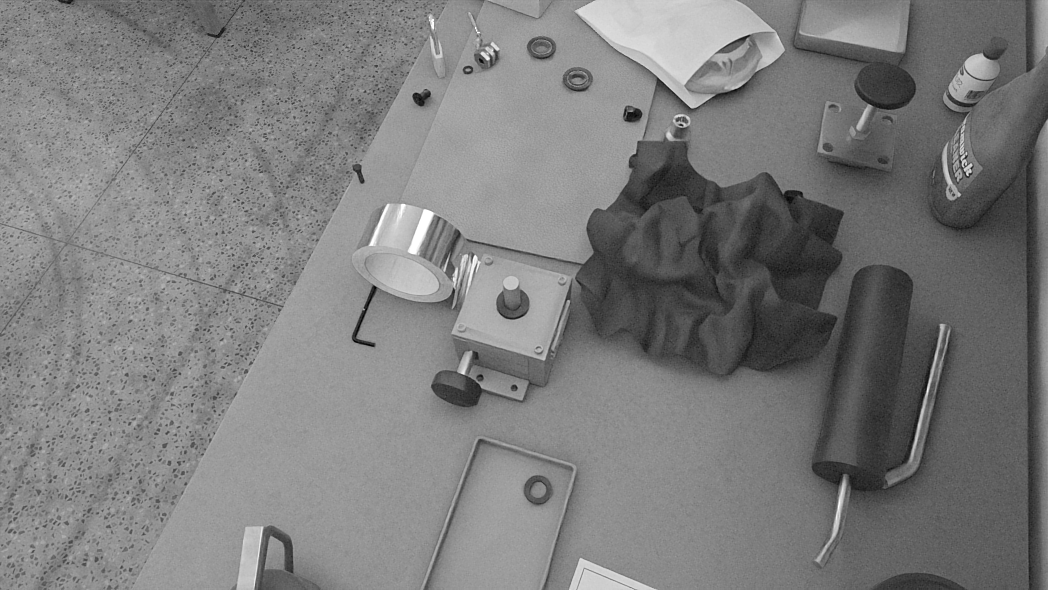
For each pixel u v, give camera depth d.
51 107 2.048
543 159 0.873
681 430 0.712
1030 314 0.800
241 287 1.749
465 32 0.987
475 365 0.743
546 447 0.708
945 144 0.873
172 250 1.805
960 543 0.655
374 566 0.659
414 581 0.652
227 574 0.659
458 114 0.911
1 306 1.741
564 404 0.728
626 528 0.669
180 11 2.225
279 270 1.769
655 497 0.682
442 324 0.775
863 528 0.663
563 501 0.679
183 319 1.711
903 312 0.711
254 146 1.959
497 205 0.842
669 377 0.739
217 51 2.137
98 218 1.858
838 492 0.651
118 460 1.552
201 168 1.928
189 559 0.666
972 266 0.791
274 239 1.813
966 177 0.755
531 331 0.692
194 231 1.831
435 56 0.920
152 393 1.623
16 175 1.933
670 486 0.686
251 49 2.137
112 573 1.441
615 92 0.921
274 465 0.706
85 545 1.469
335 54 2.118
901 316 0.708
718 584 0.644
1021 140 0.704
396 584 0.651
